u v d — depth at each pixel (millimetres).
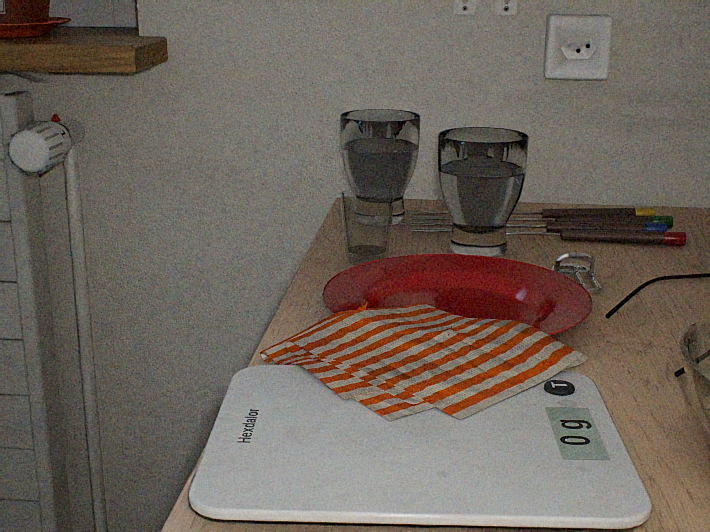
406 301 765
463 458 500
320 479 479
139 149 1146
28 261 1118
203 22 1095
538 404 561
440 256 830
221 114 1124
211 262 1178
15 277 1129
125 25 1227
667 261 885
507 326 648
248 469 488
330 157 1125
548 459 499
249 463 494
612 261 885
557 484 476
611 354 678
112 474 1280
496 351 620
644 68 1060
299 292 800
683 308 767
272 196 1146
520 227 977
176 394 1236
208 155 1140
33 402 1170
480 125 1097
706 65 1052
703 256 901
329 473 485
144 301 1203
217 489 470
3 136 1077
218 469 488
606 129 1083
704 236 965
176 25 1099
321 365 606
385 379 582
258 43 1096
